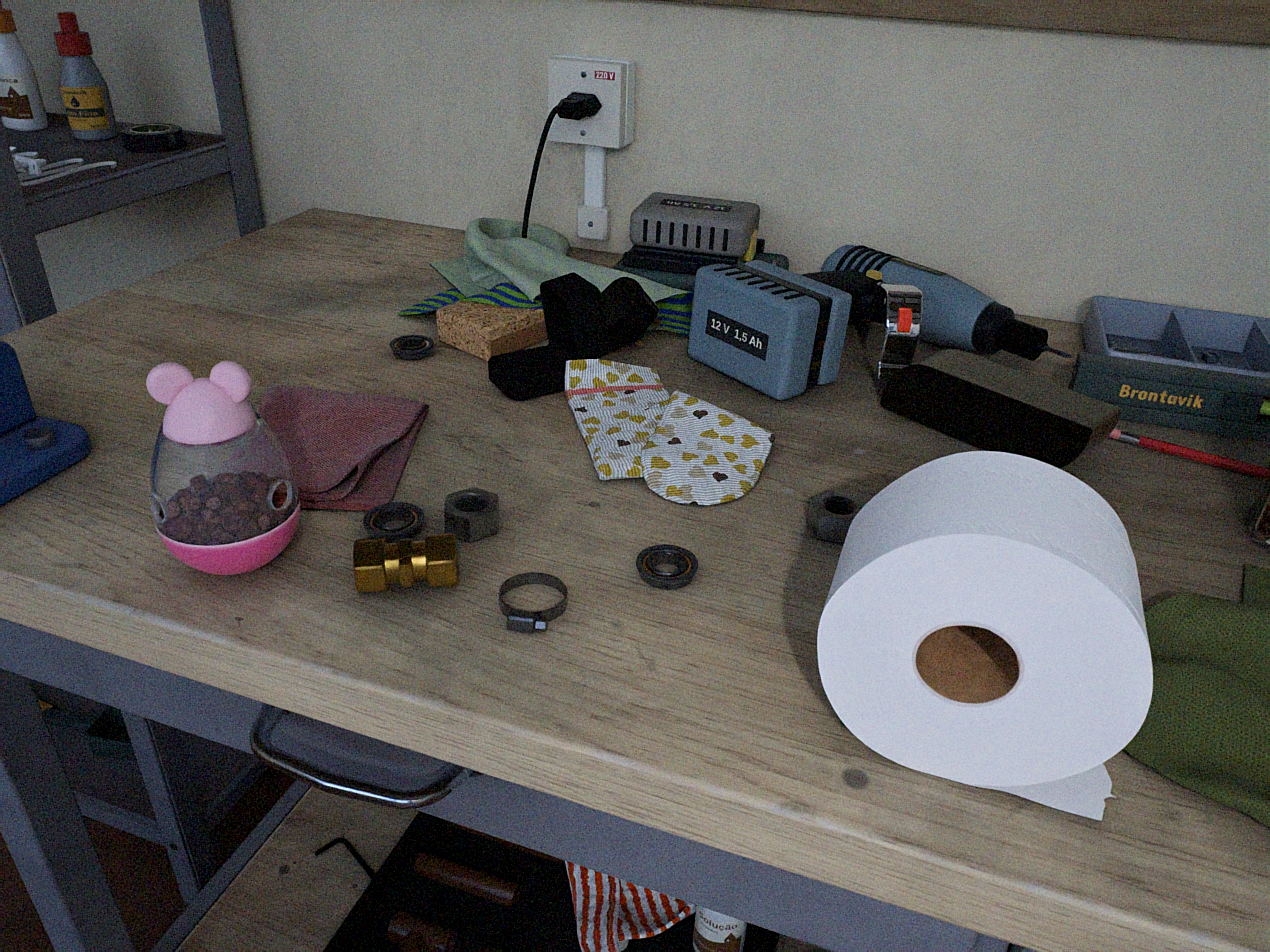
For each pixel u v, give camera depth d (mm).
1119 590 353
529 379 701
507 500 592
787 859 411
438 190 1046
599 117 908
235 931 1022
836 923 505
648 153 948
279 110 1066
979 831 393
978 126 837
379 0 966
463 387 723
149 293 862
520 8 922
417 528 552
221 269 922
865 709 412
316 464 606
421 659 468
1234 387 681
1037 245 866
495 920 1041
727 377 755
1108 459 664
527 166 998
